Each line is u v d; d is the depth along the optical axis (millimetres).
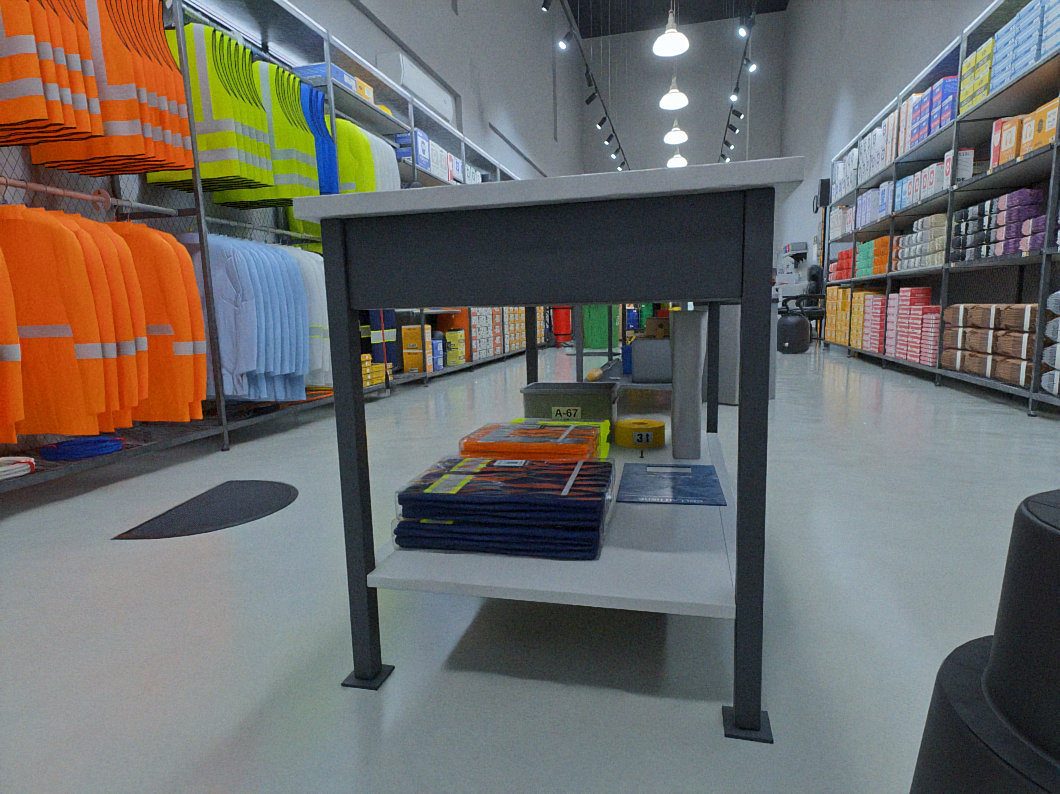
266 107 3156
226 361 2886
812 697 969
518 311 8053
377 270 931
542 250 867
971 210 3866
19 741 928
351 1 4944
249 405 3483
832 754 848
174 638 1205
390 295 932
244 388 2885
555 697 985
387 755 869
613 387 1927
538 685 1017
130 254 2210
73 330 2062
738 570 861
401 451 2754
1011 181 3823
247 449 2891
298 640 1181
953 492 1960
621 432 1875
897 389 4187
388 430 3255
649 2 13607
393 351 4964
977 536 1599
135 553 1648
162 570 1531
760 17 14343
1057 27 2997
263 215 3826
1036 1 3158
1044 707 564
